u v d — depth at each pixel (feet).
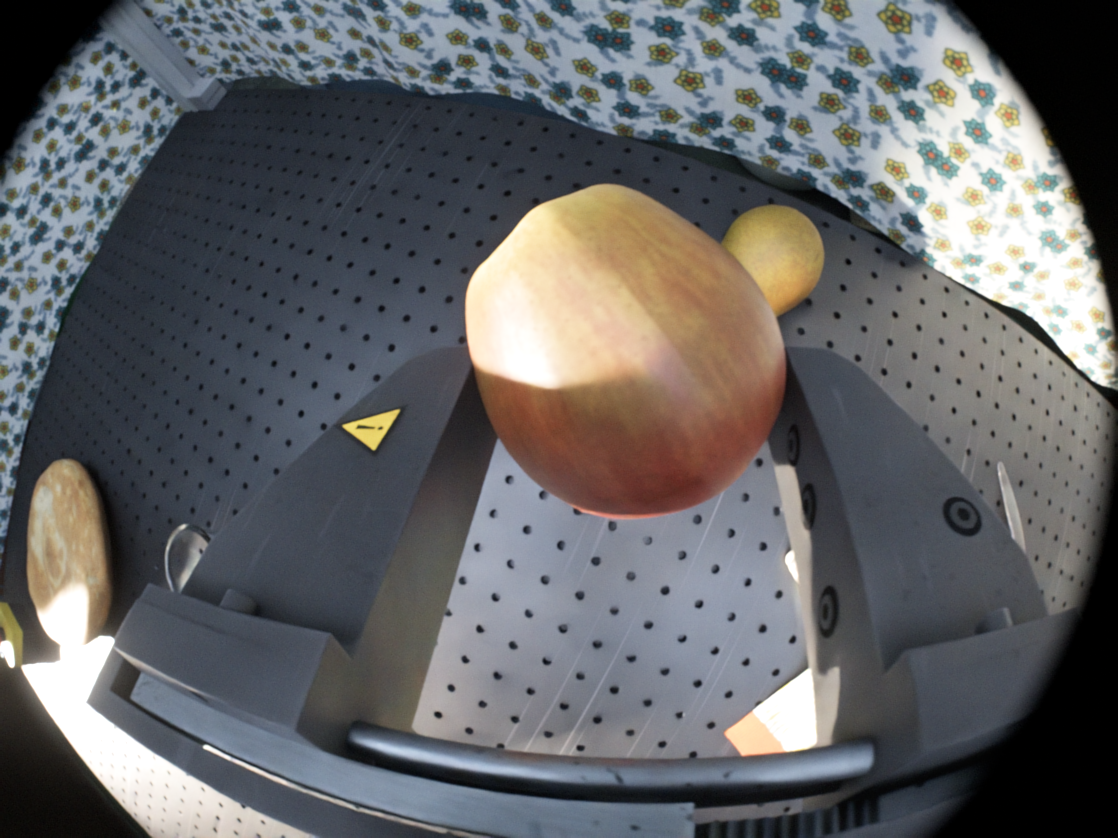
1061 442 0.932
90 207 1.580
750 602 1.046
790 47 0.818
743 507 1.094
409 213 1.390
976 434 1.010
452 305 1.304
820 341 1.138
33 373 1.563
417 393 0.329
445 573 0.297
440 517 0.291
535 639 1.106
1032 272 0.860
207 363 1.411
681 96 1.124
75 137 1.318
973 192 0.793
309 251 1.433
